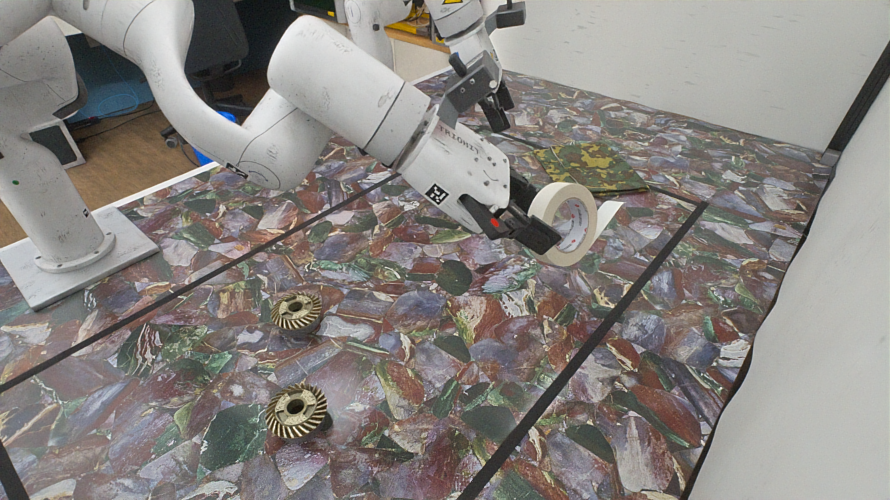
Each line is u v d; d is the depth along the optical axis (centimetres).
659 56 123.4
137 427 58.7
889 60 93.2
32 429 58.7
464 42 71.6
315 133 45.2
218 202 97.4
